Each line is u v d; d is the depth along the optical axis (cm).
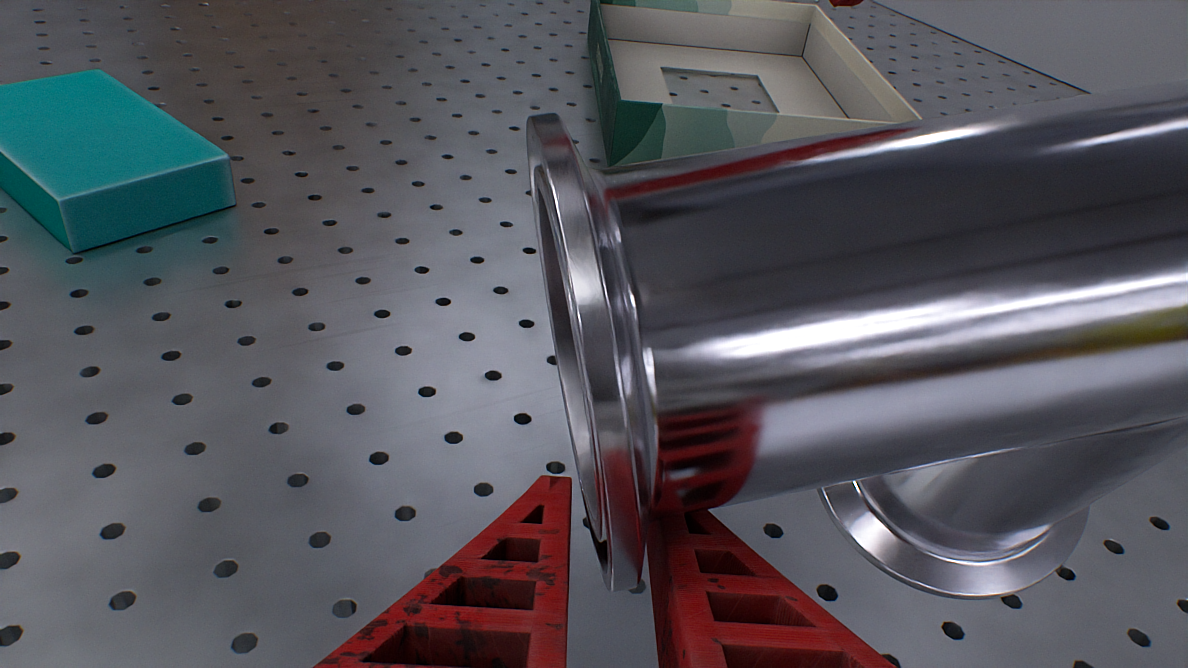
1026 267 7.9
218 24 58.2
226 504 25.3
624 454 7.0
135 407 28.1
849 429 8.1
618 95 44.3
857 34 73.5
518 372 31.7
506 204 42.1
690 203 8.1
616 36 64.0
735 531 26.6
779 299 7.7
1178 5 60.3
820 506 27.9
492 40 61.8
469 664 7.4
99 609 22.1
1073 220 8.0
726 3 63.1
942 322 7.8
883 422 8.1
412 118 49.3
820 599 24.8
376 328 32.9
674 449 7.9
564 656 7.0
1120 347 8.2
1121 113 8.7
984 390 8.1
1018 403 8.3
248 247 36.5
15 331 30.5
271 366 30.5
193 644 21.6
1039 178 8.2
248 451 27.1
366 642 6.9
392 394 30.0
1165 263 8.0
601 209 7.8
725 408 7.8
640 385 7.5
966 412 8.3
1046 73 69.6
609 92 47.5
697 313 7.6
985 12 73.2
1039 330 8.0
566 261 7.0
